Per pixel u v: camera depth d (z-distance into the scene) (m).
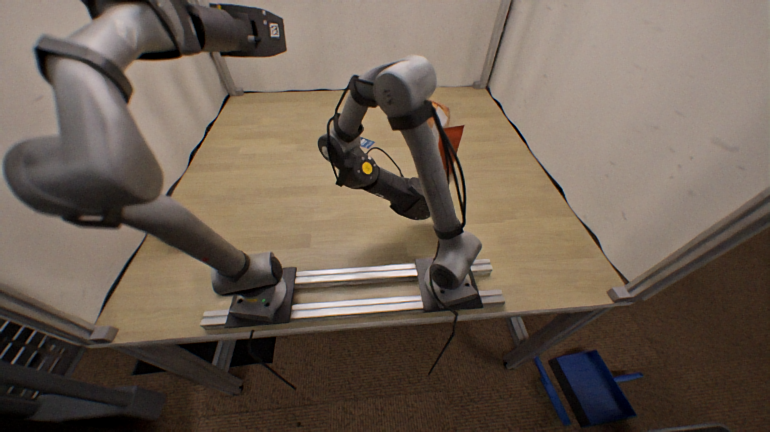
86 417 0.946
